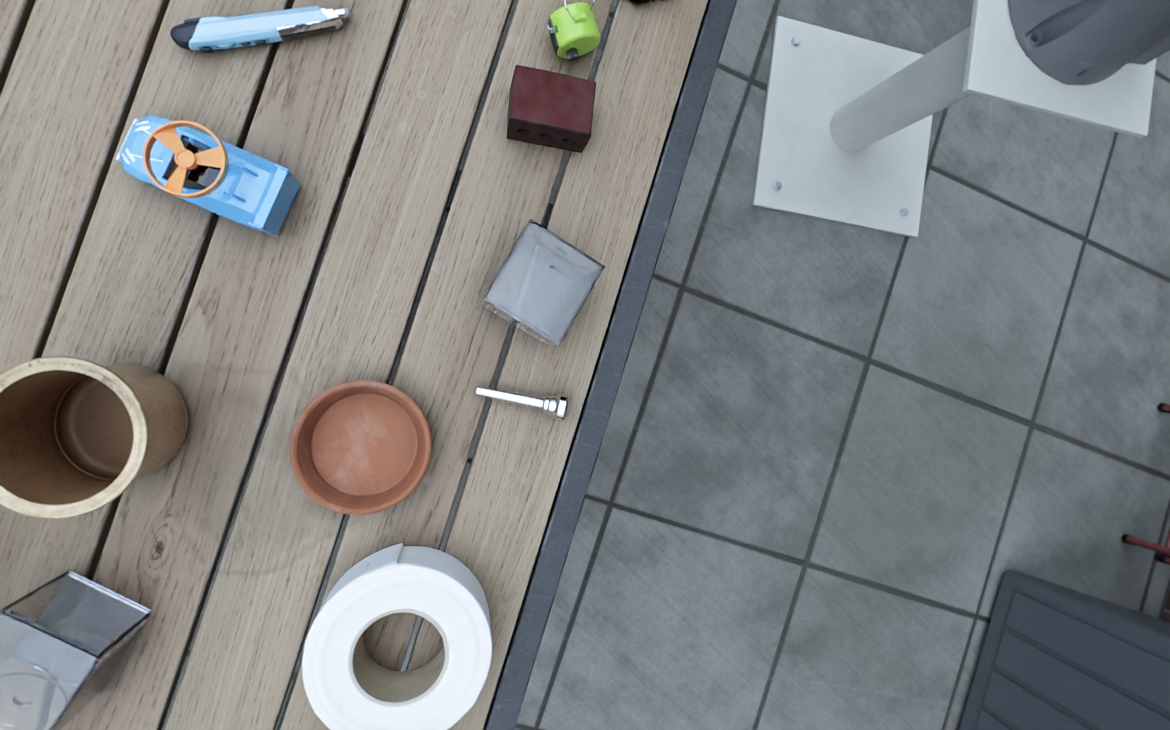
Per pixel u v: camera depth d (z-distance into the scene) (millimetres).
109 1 526
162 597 537
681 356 1400
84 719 525
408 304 578
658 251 626
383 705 524
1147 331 1670
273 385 556
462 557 589
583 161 610
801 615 1466
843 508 1485
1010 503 1585
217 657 547
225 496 546
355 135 567
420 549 570
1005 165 1572
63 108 520
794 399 1458
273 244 553
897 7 1507
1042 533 1603
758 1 1432
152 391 492
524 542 601
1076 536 1625
